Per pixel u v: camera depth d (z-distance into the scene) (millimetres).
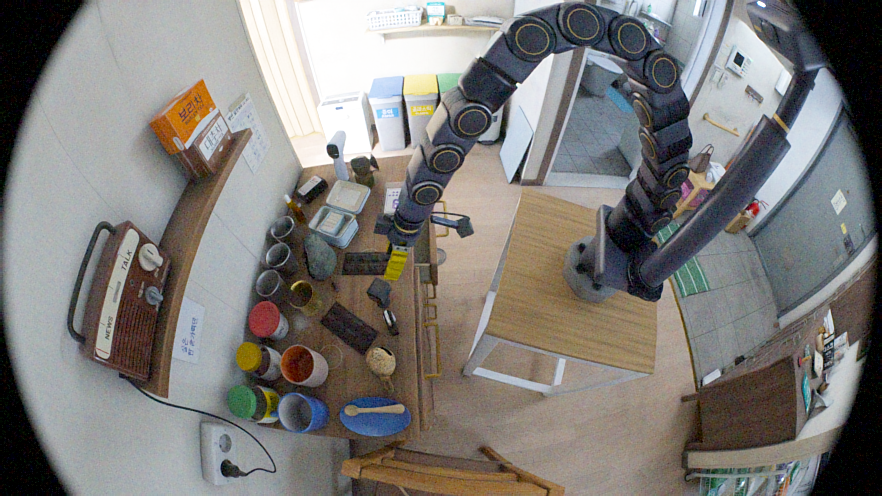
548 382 1254
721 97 971
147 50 166
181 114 254
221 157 373
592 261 564
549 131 1473
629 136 1952
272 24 1274
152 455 178
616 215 459
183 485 208
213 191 339
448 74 1759
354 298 639
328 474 787
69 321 89
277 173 713
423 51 1637
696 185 1430
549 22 183
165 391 201
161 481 167
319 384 525
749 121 1024
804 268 917
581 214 741
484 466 729
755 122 999
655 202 354
